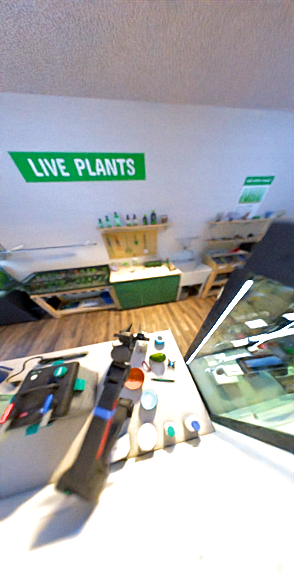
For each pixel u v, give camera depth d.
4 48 0.681
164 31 0.648
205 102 1.102
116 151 1.234
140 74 0.847
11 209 1.397
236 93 1.029
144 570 0.146
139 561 0.155
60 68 0.788
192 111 1.146
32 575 0.177
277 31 0.670
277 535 0.146
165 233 1.943
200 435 0.530
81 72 0.816
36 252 1.781
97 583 0.145
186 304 2.437
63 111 1.022
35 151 1.140
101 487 0.286
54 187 1.335
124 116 1.095
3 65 0.757
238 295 0.350
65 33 0.636
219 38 0.686
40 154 1.155
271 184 1.723
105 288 1.932
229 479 0.256
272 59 0.799
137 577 0.141
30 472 0.472
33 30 0.620
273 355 0.554
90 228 1.689
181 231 1.969
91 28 0.624
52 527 0.253
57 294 1.882
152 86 0.934
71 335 1.937
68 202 1.447
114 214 1.535
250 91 1.018
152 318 2.164
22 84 0.872
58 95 0.966
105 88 0.931
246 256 2.188
